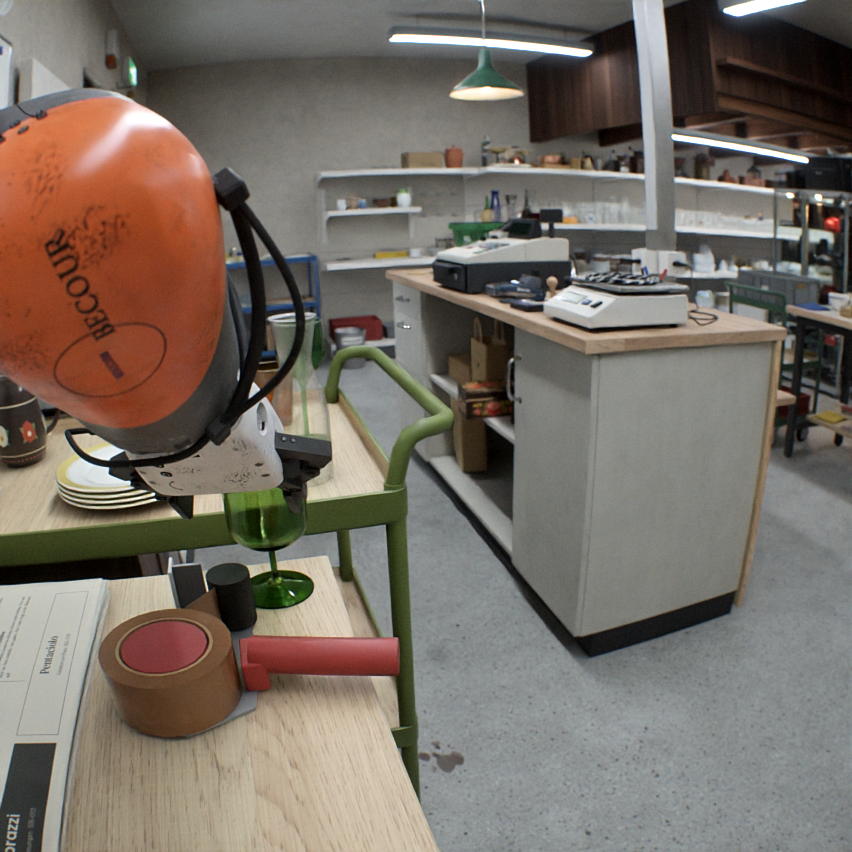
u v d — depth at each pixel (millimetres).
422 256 5805
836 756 1256
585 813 1256
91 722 440
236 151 5286
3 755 368
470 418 2342
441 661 1847
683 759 1374
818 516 2519
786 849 1030
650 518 1721
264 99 5209
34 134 190
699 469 1723
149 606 610
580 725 1545
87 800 360
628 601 1788
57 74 2090
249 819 364
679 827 1169
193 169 241
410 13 4057
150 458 356
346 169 5541
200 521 711
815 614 1860
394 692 985
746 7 2849
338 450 970
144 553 704
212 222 260
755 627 1851
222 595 556
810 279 3111
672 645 1827
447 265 2387
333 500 746
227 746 431
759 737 1393
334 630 579
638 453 1647
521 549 2093
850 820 1047
